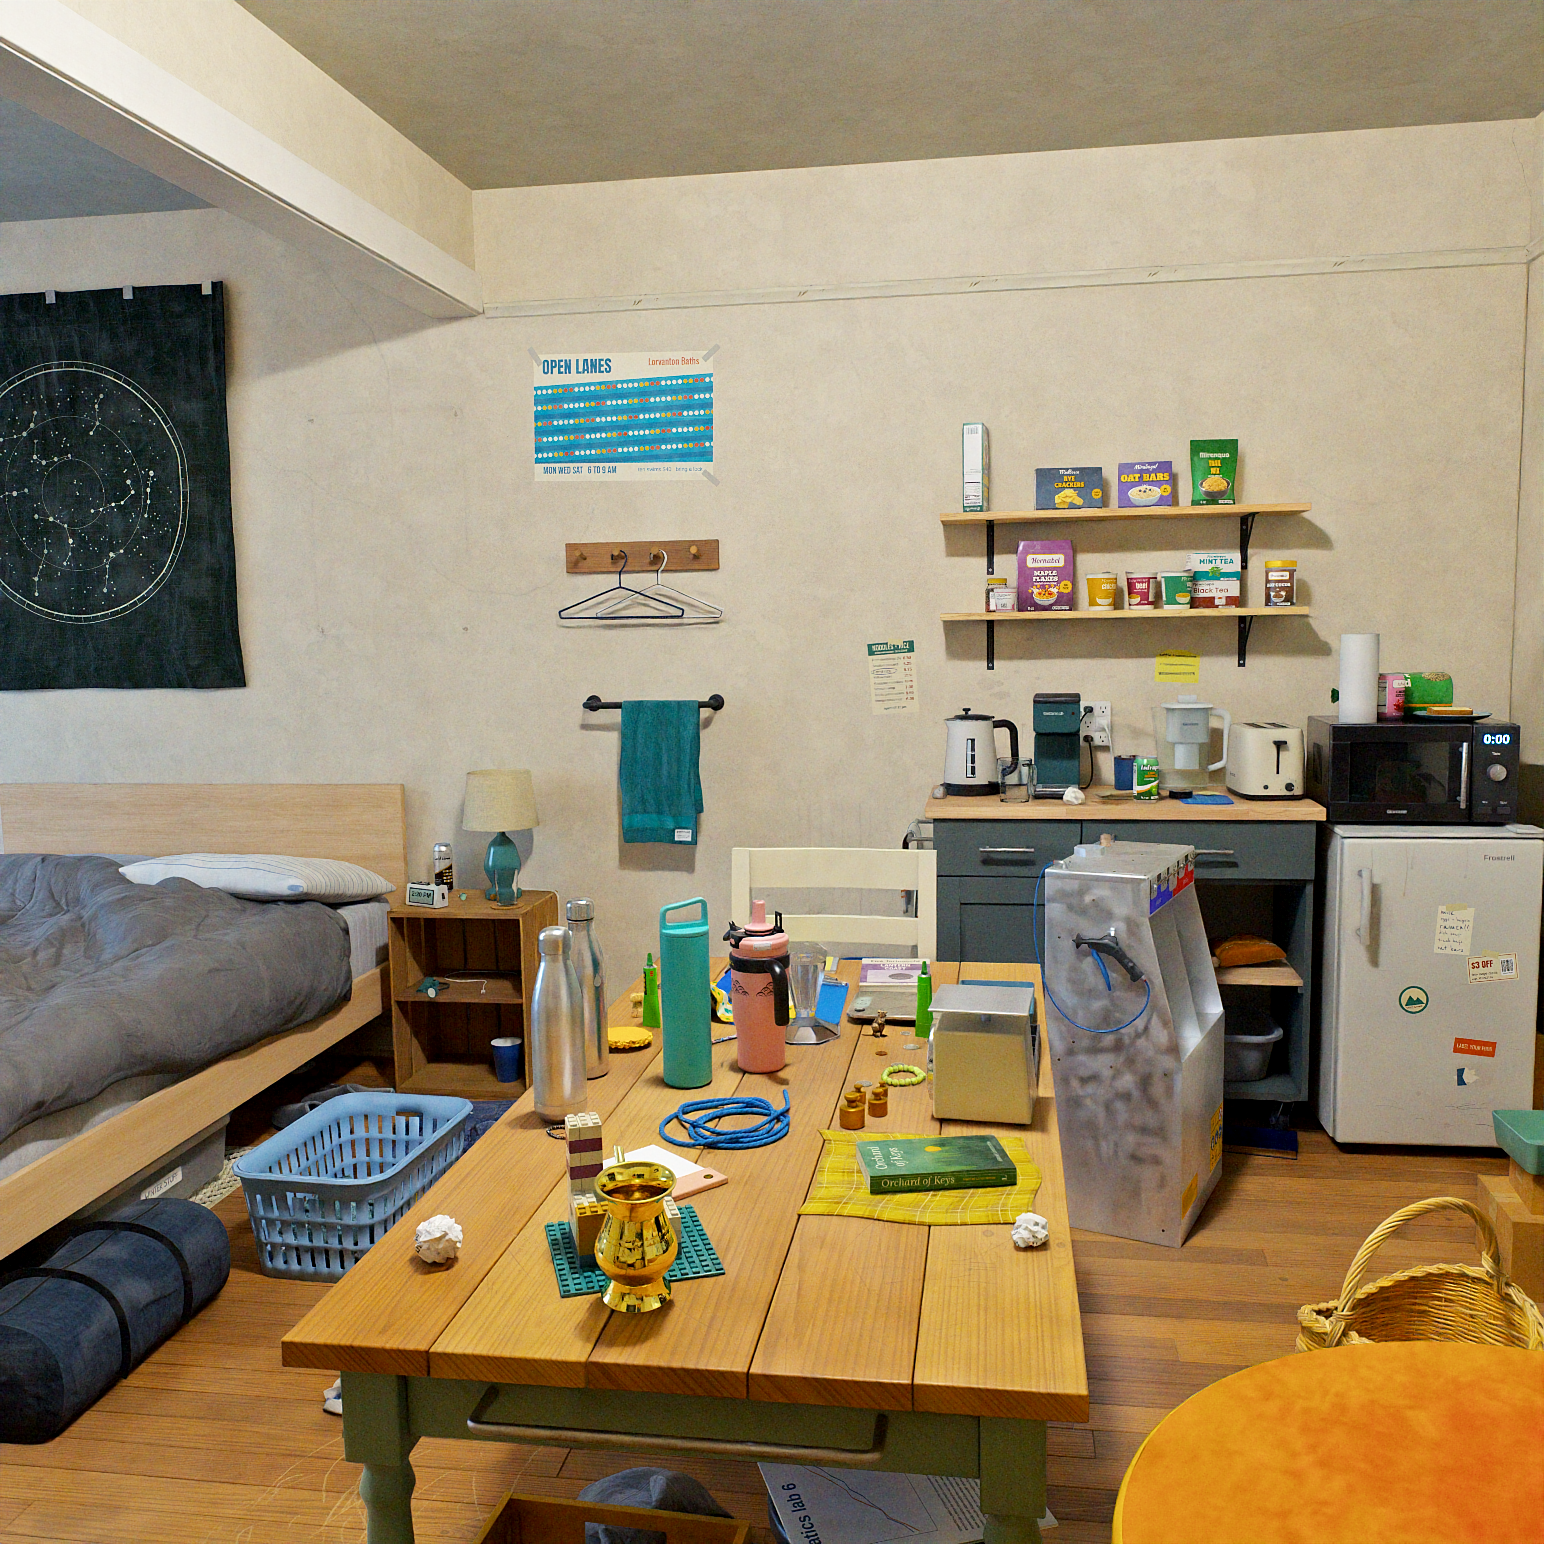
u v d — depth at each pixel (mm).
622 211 4162
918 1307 1356
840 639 4209
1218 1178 3440
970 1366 1247
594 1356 1276
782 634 4235
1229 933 4070
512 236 4222
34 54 2283
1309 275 3890
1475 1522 1005
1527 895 3449
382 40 3125
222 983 3386
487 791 4175
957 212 4015
